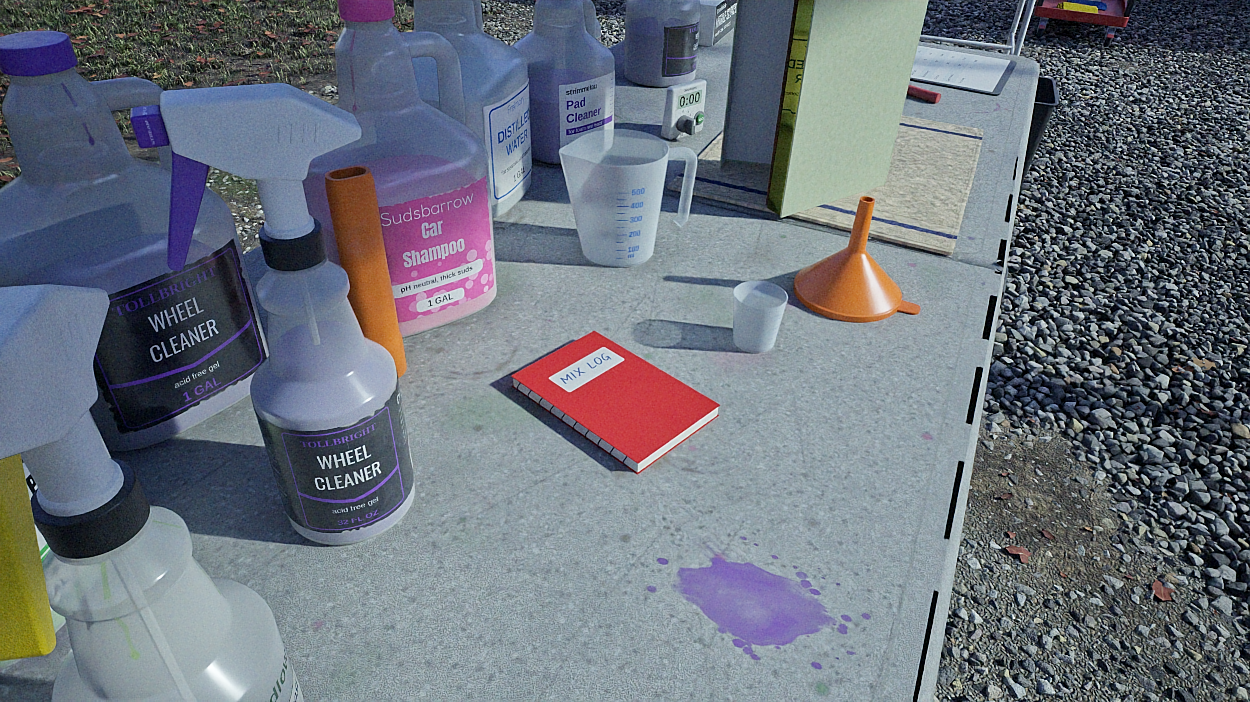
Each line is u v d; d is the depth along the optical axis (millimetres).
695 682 488
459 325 784
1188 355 2103
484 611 524
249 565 547
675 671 494
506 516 589
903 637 518
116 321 569
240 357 661
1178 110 3694
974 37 4535
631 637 512
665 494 612
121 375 589
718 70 1457
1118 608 1447
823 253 923
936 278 885
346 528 550
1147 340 2169
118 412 603
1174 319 2242
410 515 587
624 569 554
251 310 662
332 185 605
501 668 491
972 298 854
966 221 1000
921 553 574
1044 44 4450
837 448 660
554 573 550
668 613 527
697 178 1066
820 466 642
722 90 1369
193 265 597
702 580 548
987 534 1574
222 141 415
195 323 615
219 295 624
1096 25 4869
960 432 680
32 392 250
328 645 500
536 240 926
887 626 524
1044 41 4493
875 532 588
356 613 519
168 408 625
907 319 818
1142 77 4024
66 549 294
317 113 427
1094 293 2350
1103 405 1908
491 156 912
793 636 515
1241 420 1898
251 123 416
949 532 591
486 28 4364
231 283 632
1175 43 4578
